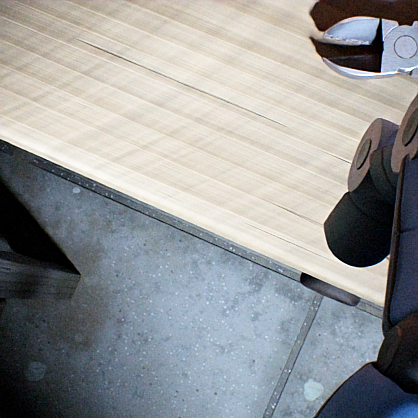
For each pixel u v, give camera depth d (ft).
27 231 4.474
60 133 1.649
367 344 4.379
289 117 1.636
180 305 4.424
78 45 1.659
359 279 1.611
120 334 4.424
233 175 1.632
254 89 1.642
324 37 1.632
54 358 4.428
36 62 1.660
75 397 4.410
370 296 1.616
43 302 4.446
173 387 4.397
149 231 4.455
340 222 1.150
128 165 1.640
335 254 1.174
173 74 1.649
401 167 0.956
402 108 1.630
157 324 4.421
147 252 4.448
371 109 1.631
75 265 4.454
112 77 1.653
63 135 1.649
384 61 1.603
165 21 1.657
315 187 1.625
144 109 1.647
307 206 1.623
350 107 1.633
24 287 3.488
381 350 0.835
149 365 4.408
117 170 1.640
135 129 1.645
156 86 1.649
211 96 1.644
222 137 1.638
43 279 3.729
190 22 1.655
